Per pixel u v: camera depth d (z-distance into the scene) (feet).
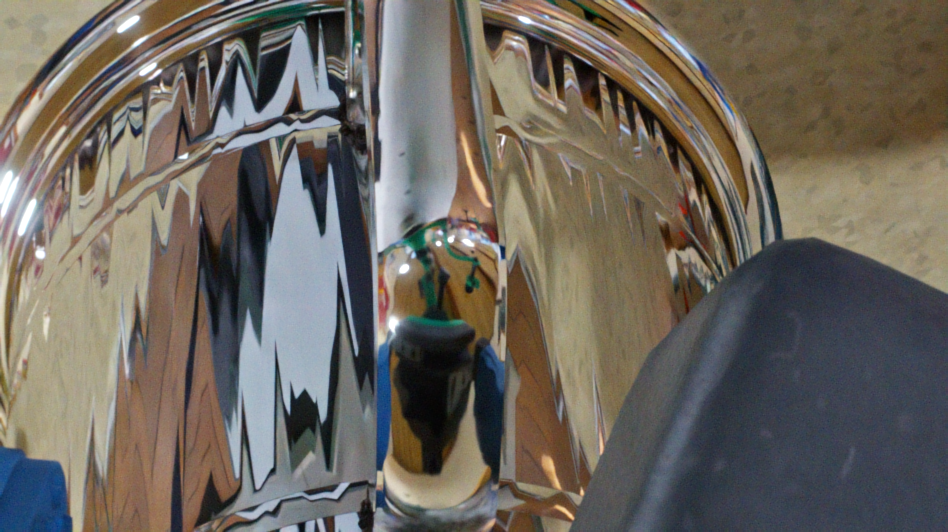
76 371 0.776
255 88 0.851
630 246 0.804
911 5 1.226
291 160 0.803
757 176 0.961
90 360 0.772
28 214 0.922
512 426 0.680
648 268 0.801
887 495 0.230
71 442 0.746
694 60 0.935
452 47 0.596
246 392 0.700
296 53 0.865
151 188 0.829
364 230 0.760
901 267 1.396
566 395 0.702
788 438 0.230
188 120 0.852
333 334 0.714
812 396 0.231
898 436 0.231
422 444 0.570
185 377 0.721
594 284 0.765
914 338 0.235
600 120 0.872
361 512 0.642
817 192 1.326
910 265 1.397
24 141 0.924
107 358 0.762
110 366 0.757
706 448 0.230
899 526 0.229
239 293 0.745
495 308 0.556
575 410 0.697
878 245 1.375
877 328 0.234
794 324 0.233
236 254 0.764
